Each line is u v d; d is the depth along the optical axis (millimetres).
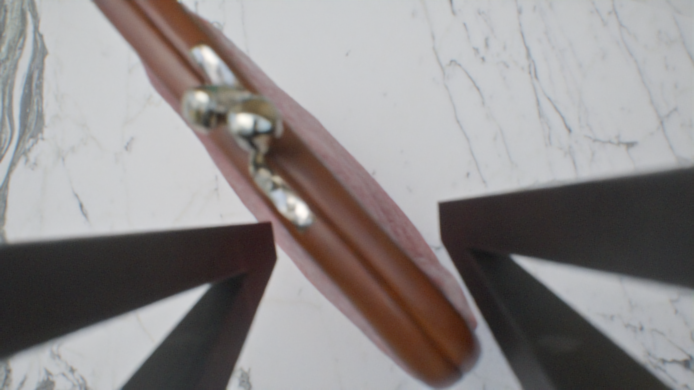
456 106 184
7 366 178
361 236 72
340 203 73
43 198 189
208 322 73
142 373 65
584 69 183
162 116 191
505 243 63
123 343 177
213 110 65
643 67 181
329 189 74
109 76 196
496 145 180
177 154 188
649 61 182
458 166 180
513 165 178
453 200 85
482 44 187
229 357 73
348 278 71
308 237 73
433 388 74
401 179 180
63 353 178
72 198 188
